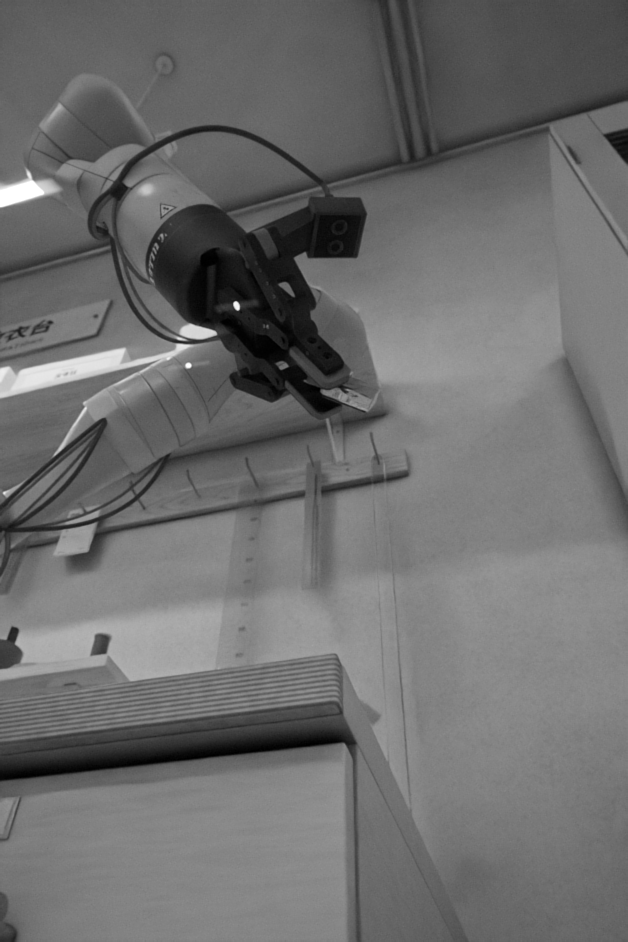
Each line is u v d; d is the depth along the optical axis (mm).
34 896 350
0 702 414
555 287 1629
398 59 2113
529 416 1352
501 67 2184
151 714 379
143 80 2238
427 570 1163
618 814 835
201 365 784
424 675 1031
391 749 967
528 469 1258
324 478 1366
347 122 2302
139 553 1386
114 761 402
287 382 486
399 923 396
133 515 1448
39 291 2487
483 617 1072
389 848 408
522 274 1706
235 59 2192
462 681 1008
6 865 366
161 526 1425
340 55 2176
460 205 2052
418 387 1510
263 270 451
